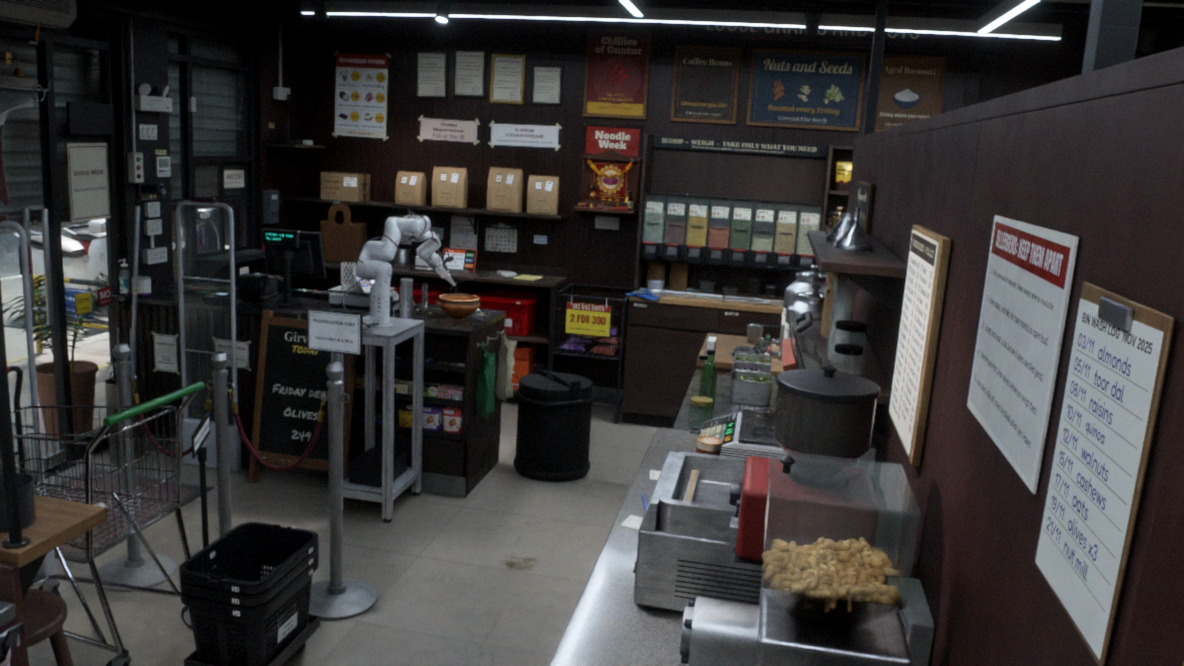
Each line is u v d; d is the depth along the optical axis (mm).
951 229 1570
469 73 6396
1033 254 1039
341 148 6720
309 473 4864
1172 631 686
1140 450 692
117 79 4849
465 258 6495
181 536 3228
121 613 3353
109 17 4753
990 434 1155
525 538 4247
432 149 6573
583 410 4974
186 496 4463
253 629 2796
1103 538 746
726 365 4140
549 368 6298
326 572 3792
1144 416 691
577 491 4868
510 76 6339
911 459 1636
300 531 3135
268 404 4667
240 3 5836
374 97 6587
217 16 5612
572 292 6534
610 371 6611
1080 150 923
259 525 3166
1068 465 851
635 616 1830
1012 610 999
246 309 4733
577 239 6474
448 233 6670
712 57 6028
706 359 3358
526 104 6365
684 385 5948
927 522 1525
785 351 1841
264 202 6354
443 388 4619
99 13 4677
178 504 3195
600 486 4960
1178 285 669
